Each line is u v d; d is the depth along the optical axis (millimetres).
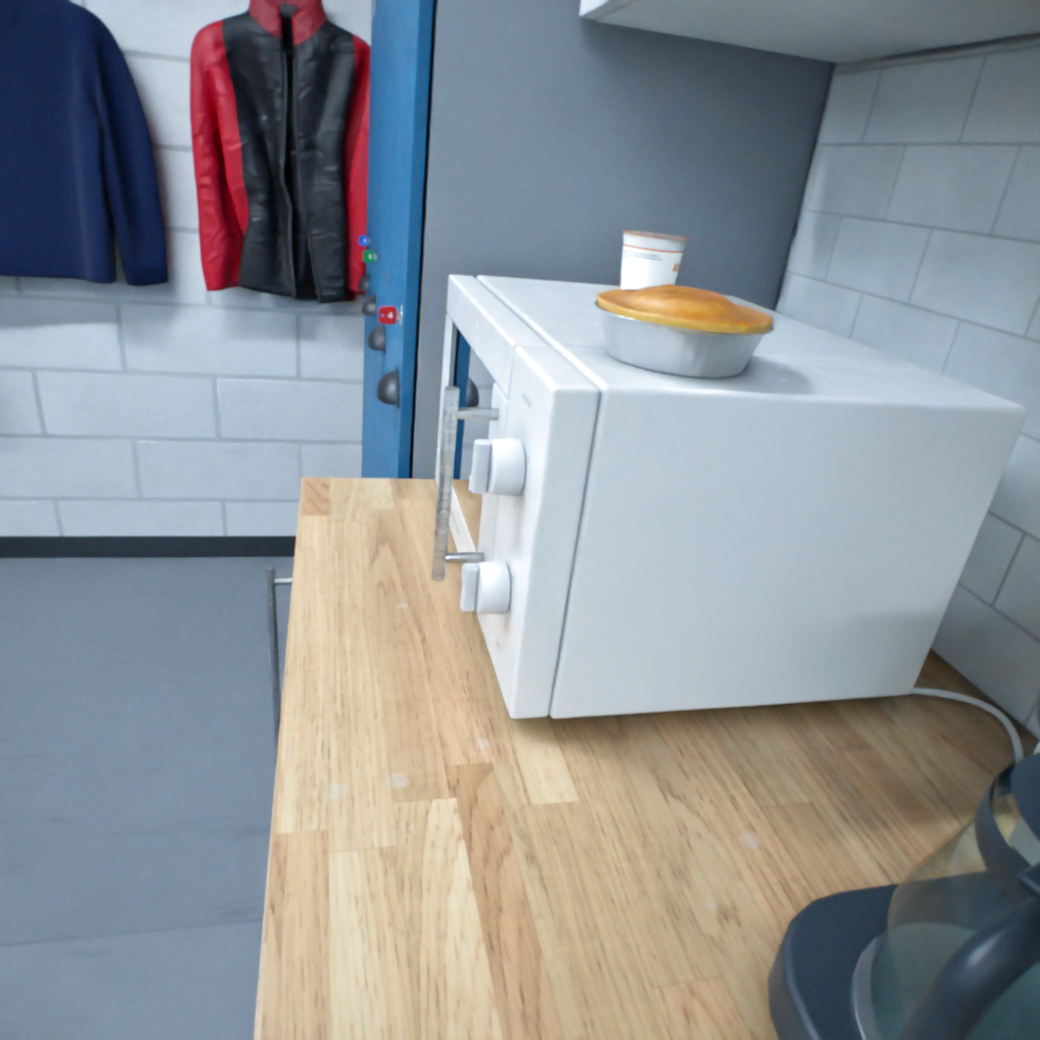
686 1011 383
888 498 532
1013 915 248
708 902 445
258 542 2559
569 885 446
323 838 459
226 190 2004
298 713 559
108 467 2346
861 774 559
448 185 856
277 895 420
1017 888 272
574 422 457
